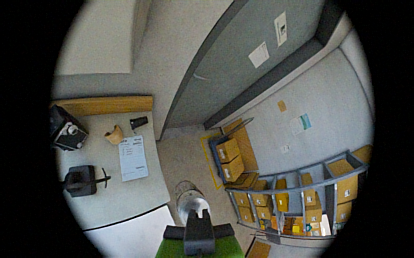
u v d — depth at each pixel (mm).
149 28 115
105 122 187
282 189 658
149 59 179
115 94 192
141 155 253
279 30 306
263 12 219
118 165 181
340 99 348
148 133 307
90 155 113
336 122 402
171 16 116
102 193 102
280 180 879
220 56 426
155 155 294
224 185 1316
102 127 174
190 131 1392
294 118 842
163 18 112
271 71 711
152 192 224
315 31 264
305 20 212
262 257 552
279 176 970
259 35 339
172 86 321
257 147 1279
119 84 177
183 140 1252
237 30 300
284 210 608
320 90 544
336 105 396
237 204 1179
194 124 1468
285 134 943
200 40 198
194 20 143
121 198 141
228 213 1128
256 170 1281
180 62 240
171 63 228
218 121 1340
